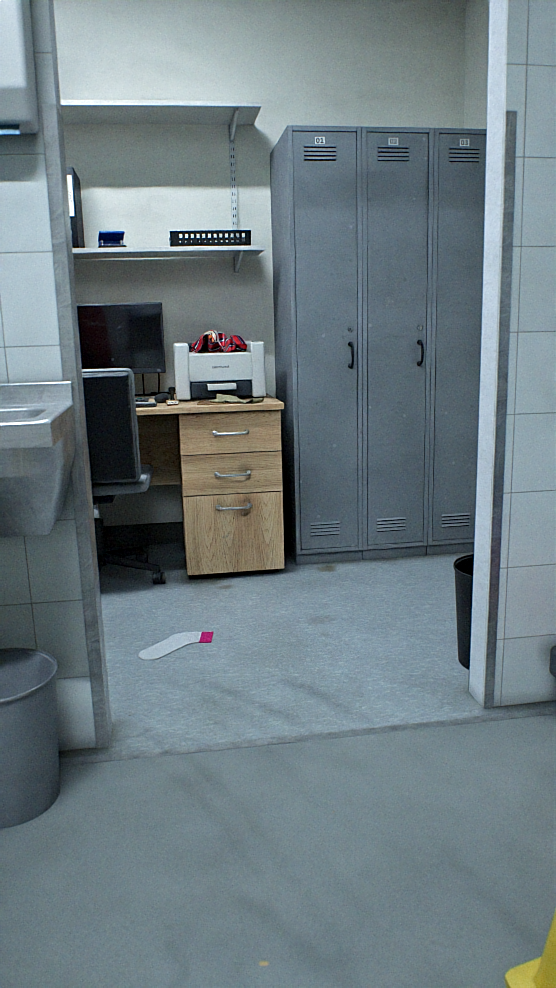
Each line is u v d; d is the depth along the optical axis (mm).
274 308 3472
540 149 1703
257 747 1854
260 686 2173
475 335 3160
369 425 3178
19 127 1465
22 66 1396
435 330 3130
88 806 1635
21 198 1566
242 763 1787
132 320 3252
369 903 1335
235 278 3450
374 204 2980
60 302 1621
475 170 3009
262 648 2432
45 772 1599
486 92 3189
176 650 2433
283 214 3072
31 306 1617
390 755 1803
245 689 2157
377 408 3167
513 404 1830
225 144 3315
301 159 2902
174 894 1369
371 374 3131
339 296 3040
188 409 2912
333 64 3307
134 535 3643
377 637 2493
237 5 3196
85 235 3313
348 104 3354
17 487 1367
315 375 3097
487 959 1204
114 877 1416
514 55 1648
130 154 3267
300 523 3232
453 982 1163
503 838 1494
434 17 3324
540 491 1892
